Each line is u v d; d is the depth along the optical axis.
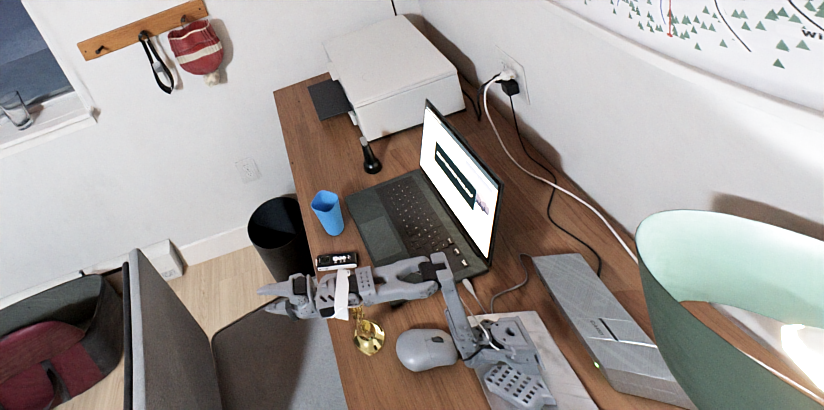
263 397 1.243
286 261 1.877
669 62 0.715
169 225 2.185
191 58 1.801
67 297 2.147
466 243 1.094
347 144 1.529
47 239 2.167
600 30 0.821
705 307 0.933
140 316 1.073
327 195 1.266
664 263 0.738
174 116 1.982
